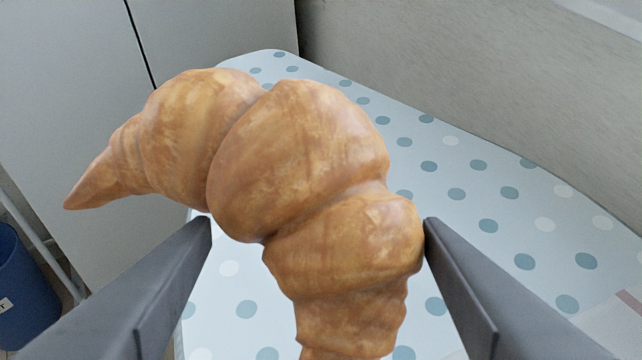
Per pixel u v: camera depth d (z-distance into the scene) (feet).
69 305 4.528
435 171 1.416
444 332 1.048
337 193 0.470
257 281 1.173
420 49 2.218
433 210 1.306
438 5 1.987
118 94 2.873
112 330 0.310
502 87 1.808
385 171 0.524
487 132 1.982
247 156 0.463
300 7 3.403
